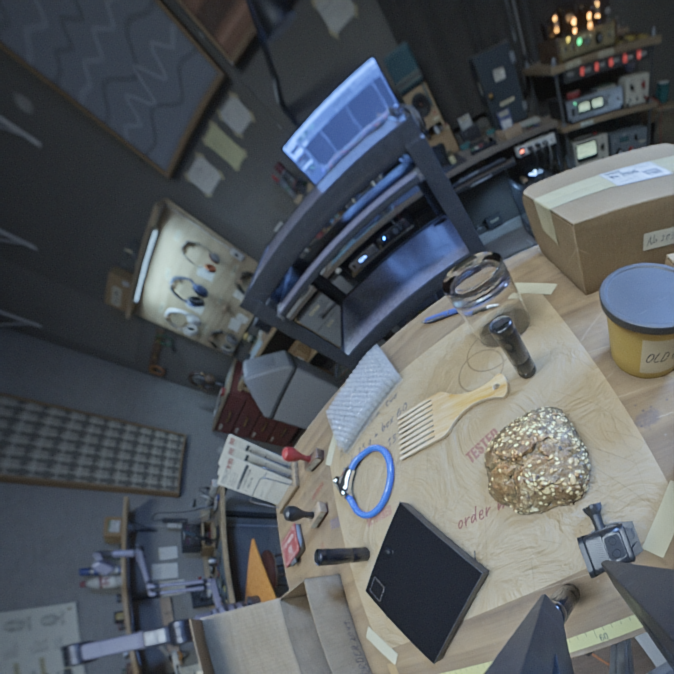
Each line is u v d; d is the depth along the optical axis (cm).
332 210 22.0
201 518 86.2
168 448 64.5
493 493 25.9
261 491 34.5
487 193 87.7
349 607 34.0
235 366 91.9
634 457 24.2
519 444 22.3
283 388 86.6
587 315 25.1
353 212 28.2
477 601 28.1
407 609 28.4
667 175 12.3
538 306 26.4
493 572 27.6
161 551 58.9
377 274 62.8
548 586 26.3
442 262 54.1
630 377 24.2
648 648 91.3
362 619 33.2
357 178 18.9
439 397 28.6
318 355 143.1
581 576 25.5
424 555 27.6
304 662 30.9
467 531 28.3
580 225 15.3
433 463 29.5
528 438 22.2
